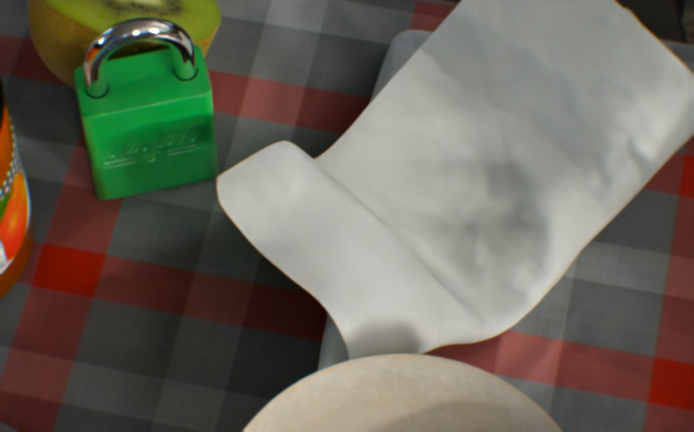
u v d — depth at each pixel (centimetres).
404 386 55.4
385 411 56.1
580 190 60.2
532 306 60.4
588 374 59.6
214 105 64.3
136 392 59.3
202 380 59.5
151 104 58.7
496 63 61.2
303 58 65.2
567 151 60.4
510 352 60.0
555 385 59.5
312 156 63.3
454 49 61.5
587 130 60.3
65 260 61.5
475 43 61.3
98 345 60.0
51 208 62.4
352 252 57.0
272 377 59.6
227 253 61.6
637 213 62.4
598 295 60.9
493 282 60.5
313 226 57.2
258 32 65.7
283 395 53.8
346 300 55.7
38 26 61.0
